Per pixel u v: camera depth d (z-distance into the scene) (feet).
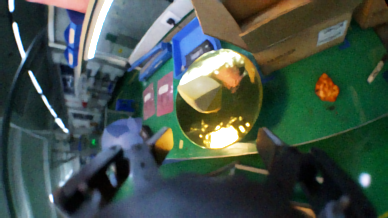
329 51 0.606
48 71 9.375
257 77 0.833
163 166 6.444
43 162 9.014
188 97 1.000
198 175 0.173
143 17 8.014
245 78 0.902
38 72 5.878
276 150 0.221
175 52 2.000
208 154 1.486
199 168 4.746
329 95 0.608
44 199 6.761
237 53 0.965
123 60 2.746
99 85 16.170
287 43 0.651
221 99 1.043
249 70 0.882
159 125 2.324
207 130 1.109
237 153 1.229
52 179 11.614
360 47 0.332
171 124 2.066
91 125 33.094
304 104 0.813
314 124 0.733
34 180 5.725
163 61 2.398
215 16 0.782
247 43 0.549
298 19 0.359
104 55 2.370
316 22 0.397
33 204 3.994
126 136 2.682
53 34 1.237
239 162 3.573
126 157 0.238
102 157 0.205
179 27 1.974
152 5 7.117
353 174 1.145
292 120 0.883
